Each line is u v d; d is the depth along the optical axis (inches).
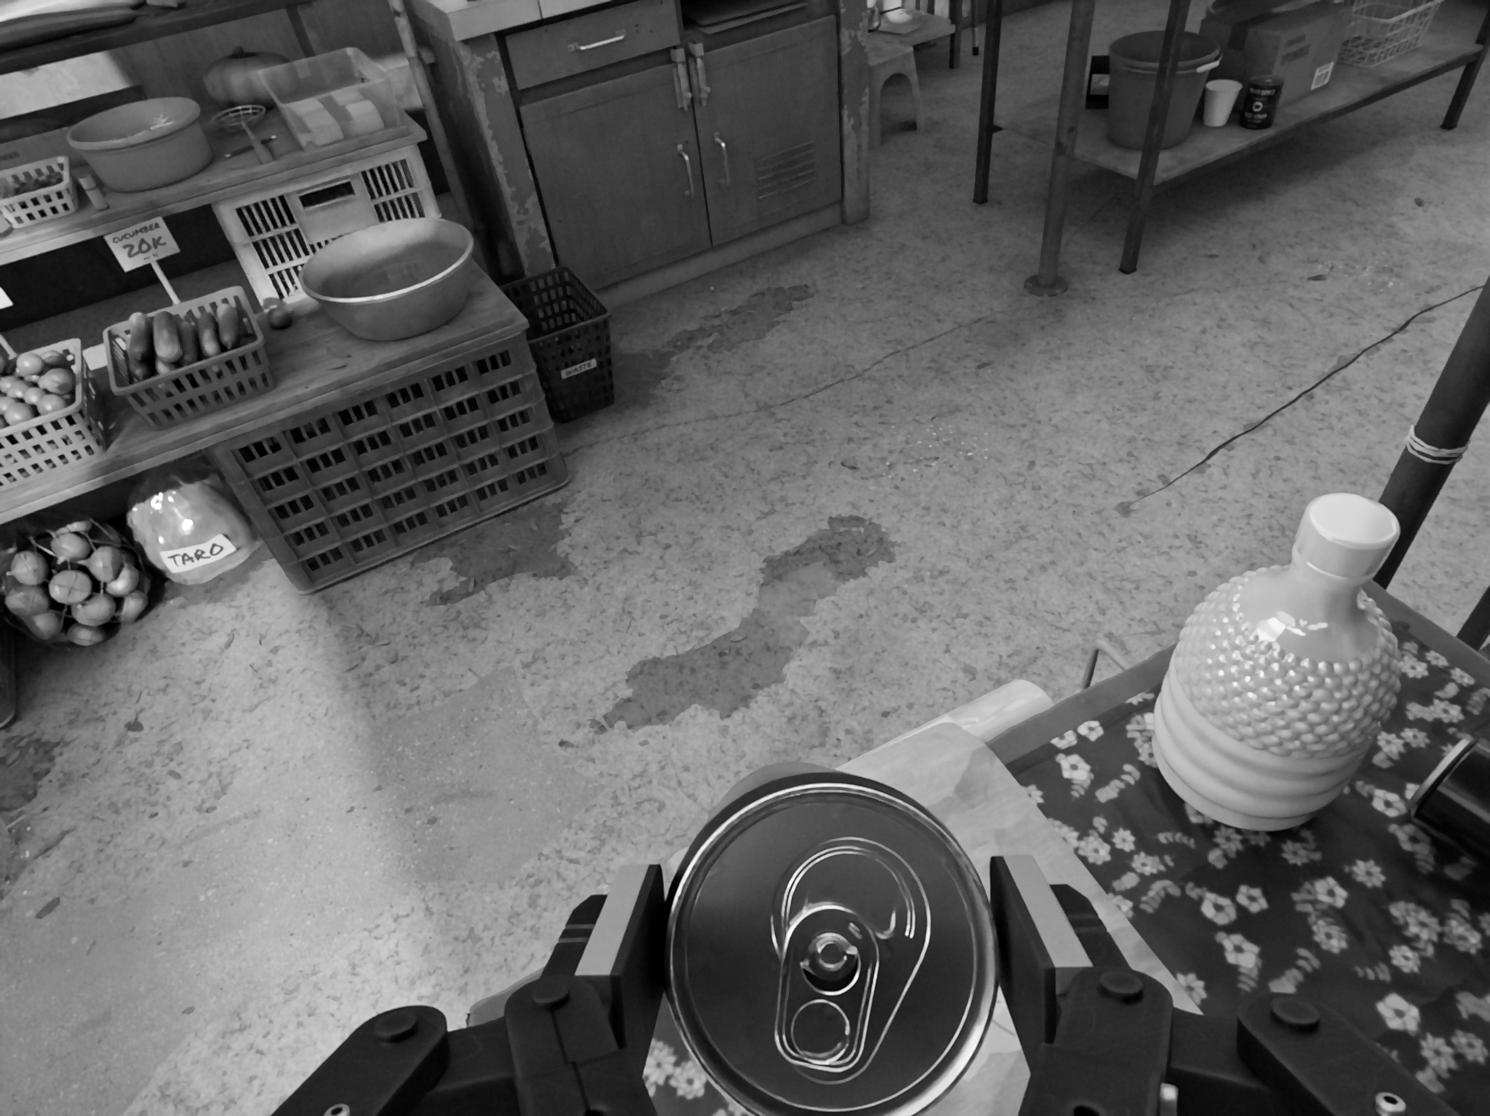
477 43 79.72
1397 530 16.02
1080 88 82.72
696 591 70.52
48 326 113.62
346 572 74.92
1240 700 18.01
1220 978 18.53
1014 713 26.54
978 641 64.37
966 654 63.67
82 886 57.76
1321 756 17.95
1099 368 85.67
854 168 106.87
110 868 58.48
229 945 53.92
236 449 65.09
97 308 115.82
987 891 20.21
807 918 6.00
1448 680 22.86
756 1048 5.91
